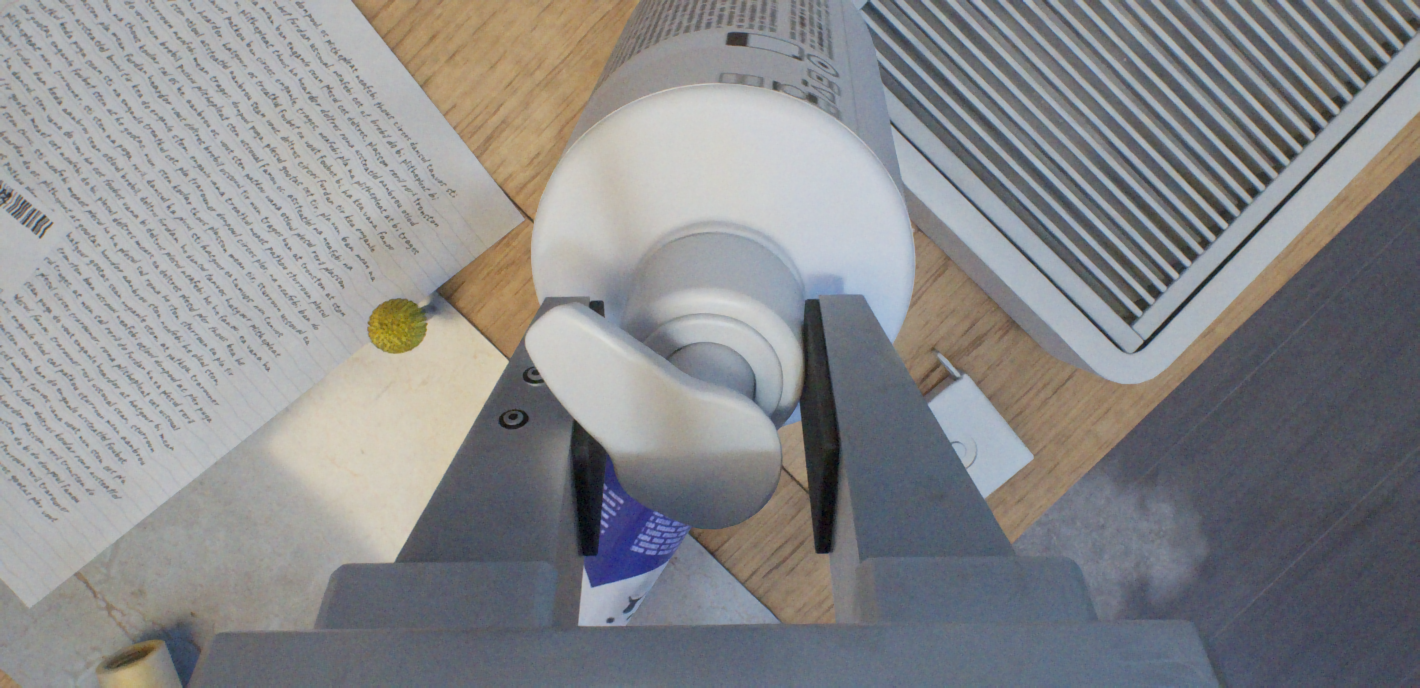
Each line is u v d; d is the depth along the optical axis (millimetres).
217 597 513
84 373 492
